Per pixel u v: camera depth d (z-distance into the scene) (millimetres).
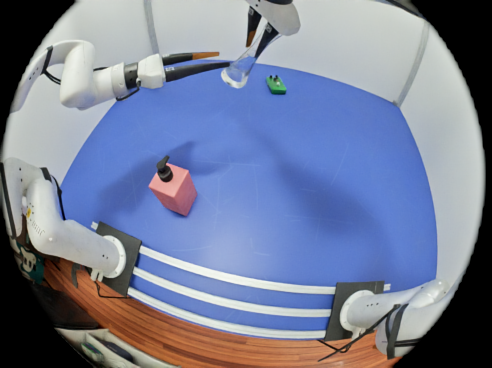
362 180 598
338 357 690
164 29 855
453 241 322
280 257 470
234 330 348
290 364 714
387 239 480
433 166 570
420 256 426
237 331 347
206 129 700
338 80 959
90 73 222
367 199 559
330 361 681
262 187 579
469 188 274
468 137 275
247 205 548
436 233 462
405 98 815
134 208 529
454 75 265
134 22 675
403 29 461
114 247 407
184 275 438
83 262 277
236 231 507
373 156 659
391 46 611
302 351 770
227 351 788
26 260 514
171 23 818
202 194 562
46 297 417
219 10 737
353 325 306
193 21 808
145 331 806
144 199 547
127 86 313
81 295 834
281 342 824
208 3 698
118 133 699
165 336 810
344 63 849
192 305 395
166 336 811
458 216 329
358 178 602
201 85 865
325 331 334
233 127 707
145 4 648
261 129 704
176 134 687
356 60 801
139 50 849
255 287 428
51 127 442
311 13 653
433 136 568
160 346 757
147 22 774
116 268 394
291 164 625
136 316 860
